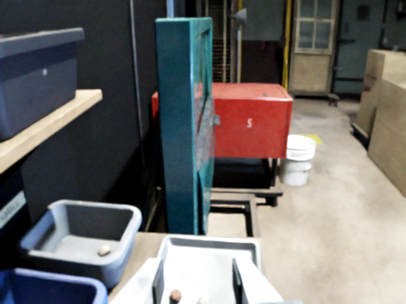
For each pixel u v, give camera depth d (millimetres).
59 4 897
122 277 705
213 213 2272
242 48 5405
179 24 739
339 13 4562
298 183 2599
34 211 816
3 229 681
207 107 1634
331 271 1700
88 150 1176
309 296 1545
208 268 732
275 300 119
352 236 1977
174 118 843
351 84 5011
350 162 3013
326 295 1542
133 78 1740
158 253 743
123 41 1535
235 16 2754
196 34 848
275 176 2293
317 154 3200
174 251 789
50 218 771
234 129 2102
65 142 993
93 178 1228
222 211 2294
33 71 440
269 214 2247
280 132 2084
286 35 4841
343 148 3338
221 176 2791
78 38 551
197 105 956
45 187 874
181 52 768
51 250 761
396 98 2541
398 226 2041
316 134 3739
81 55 1080
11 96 394
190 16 4370
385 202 2332
